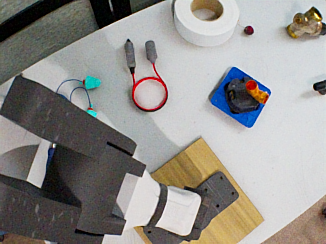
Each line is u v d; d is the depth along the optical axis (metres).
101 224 0.202
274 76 0.655
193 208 0.387
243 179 0.590
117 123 0.615
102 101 0.627
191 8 0.664
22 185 0.162
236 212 0.557
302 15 0.615
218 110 0.628
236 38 0.679
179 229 0.366
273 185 0.588
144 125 0.615
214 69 0.654
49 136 0.157
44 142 0.599
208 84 0.644
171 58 0.659
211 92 0.639
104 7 0.949
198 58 0.661
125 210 0.237
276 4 0.715
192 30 0.620
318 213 1.262
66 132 0.167
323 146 0.613
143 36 0.673
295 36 0.669
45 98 0.152
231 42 0.675
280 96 0.642
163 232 0.534
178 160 0.583
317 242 1.221
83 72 0.645
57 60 0.652
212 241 0.541
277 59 0.667
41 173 0.581
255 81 0.598
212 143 0.609
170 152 0.602
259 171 0.595
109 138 0.198
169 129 0.615
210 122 0.621
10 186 0.138
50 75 0.641
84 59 0.654
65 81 0.611
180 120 0.620
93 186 0.195
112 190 0.207
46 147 0.596
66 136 0.168
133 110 0.624
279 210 0.573
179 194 0.344
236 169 0.595
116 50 0.661
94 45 0.664
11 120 0.149
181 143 0.607
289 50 0.676
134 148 0.226
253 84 0.575
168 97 0.633
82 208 0.184
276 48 0.676
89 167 0.195
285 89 0.647
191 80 0.645
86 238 0.189
